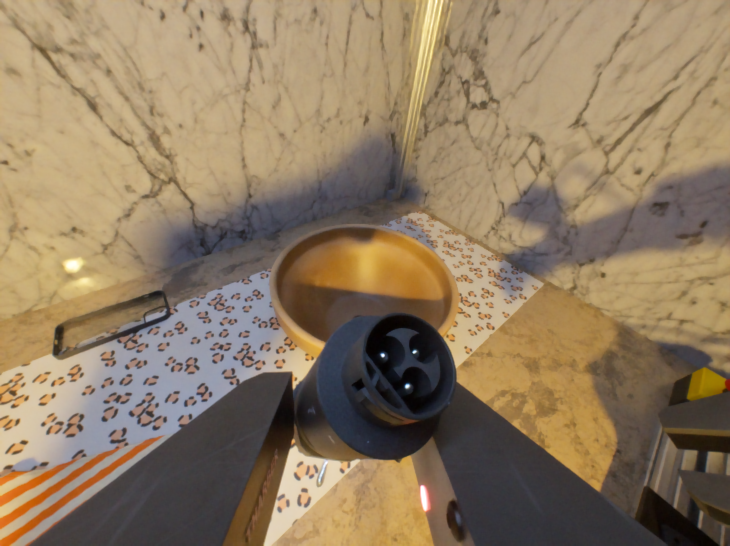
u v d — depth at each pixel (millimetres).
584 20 424
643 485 326
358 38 527
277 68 469
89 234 437
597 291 551
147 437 328
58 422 332
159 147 429
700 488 150
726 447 165
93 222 431
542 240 597
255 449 60
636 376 451
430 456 66
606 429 382
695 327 458
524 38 489
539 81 496
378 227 495
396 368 55
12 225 376
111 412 345
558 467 56
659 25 371
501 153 595
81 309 458
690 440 174
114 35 337
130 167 421
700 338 458
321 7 459
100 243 453
